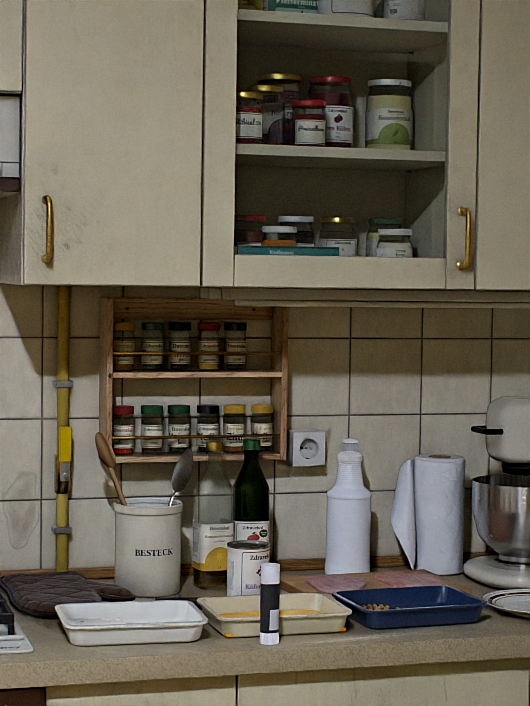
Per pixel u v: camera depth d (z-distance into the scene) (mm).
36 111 2605
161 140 2667
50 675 2370
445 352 3182
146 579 2829
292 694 2510
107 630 2462
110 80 2637
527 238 2866
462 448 3204
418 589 2792
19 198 2652
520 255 2864
